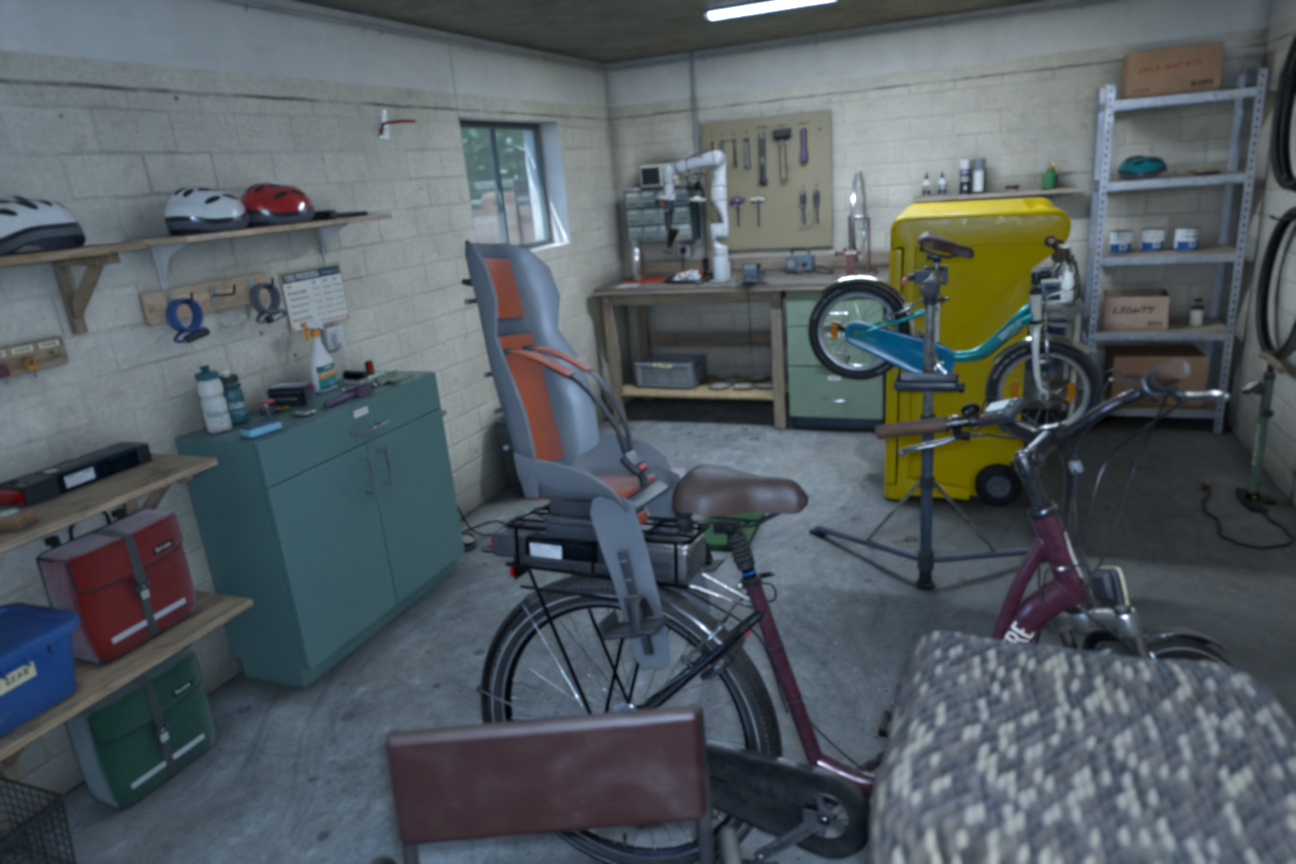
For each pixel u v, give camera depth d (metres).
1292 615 2.708
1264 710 0.920
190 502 2.687
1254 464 3.497
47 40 2.232
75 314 2.298
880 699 2.466
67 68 2.282
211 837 2.147
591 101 5.204
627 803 1.120
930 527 2.997
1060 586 1.451
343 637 2.858
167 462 2.373
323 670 2.845
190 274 2.655
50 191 2.253
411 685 2.737
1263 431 3.444
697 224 5.417
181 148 2.609
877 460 4.395
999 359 3.001
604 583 1.799
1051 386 4.765
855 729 2.346
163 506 2.599
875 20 4.542
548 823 1.123
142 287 2.507
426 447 3.241
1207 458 4.048
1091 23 4.332
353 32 3.279
